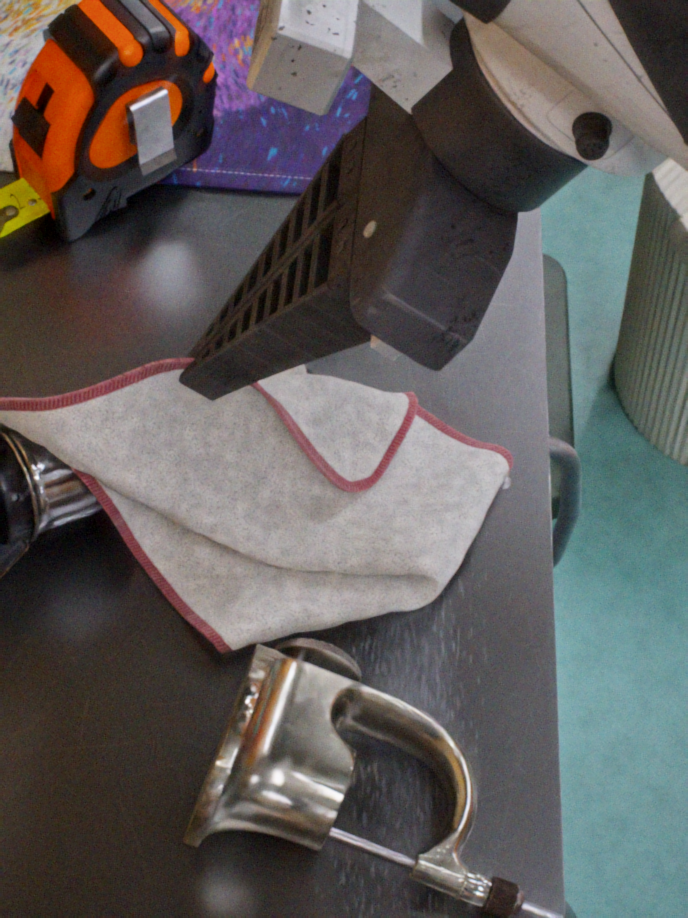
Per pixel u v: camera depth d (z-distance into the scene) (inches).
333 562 27.19
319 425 27.41
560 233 81.07
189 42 30.34
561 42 15.54
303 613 26.76
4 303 30.92
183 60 30.30
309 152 33.16
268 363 25.08
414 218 21.24
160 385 26.23
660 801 64.28
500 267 21.81
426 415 29.48
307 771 23.86
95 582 27.54
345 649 26.90
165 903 24.45
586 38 15.32
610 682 67.17
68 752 25.79
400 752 25.89
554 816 25.33
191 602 27.18
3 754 25.75
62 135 29.96
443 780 25.17
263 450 27.47
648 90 15.64
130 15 29.78
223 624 26.71
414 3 21.36
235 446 27.27
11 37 34.93
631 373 72.89
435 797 25.47
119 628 27.05
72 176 30.72
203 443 26.98
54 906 24.40
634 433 74.28
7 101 33.84
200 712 26.22
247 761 23.60
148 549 27.70
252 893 24.56
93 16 29.75
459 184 21.72
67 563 27.74
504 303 31.13
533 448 29.24
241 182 32.66
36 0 35.60
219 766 23.24
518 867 24.86
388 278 21.09
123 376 25.82
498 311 31.02
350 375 30.10
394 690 26.50
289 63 19.77
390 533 27.34
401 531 27.35
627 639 68.31
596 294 78.88
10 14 35.34
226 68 34.51
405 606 27.09
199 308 30.93
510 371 30.21
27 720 26.09
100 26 29.63
